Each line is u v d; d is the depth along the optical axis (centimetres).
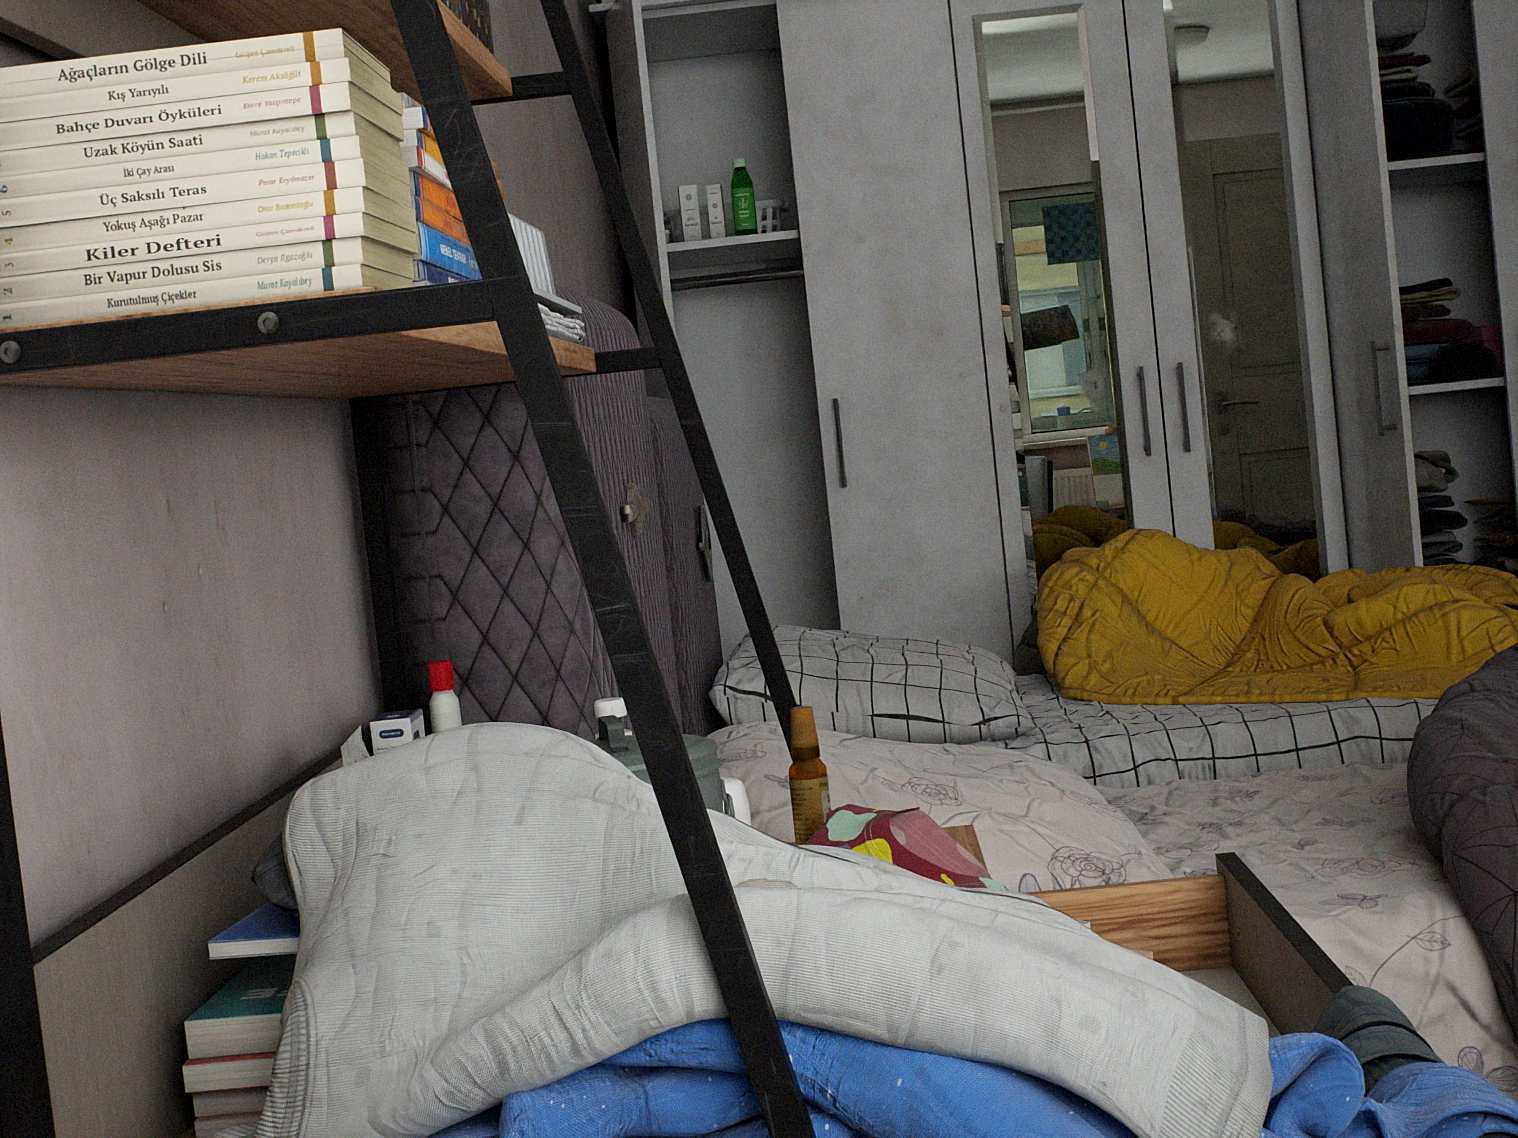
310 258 109.8
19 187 109.9
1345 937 215.3
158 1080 129.0
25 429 127.0
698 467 204.4
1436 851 227.0
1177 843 260.1
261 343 106.8
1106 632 399.4
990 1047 107.4
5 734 119.4
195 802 151.6
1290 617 392.2
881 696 355.0
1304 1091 120.2
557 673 211.2
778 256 523.8
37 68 109.7
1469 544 529.9
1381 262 437.2
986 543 475.3
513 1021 110.4
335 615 197.8
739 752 249.8
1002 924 118.1
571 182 423.0
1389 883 228.2
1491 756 226.9
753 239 477.3
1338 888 228.7
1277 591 403.2
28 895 120.2
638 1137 114.6
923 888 120.4
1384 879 230.4
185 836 148.7
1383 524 451.6
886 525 475.9
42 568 127.4
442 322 106.4
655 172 439.0
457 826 121.2
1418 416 528.5
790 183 530.6
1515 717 238.1
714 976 109.3
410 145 127.7
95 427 139.0
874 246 472.3
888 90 470.1
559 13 202.3
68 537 132.2
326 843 126.3
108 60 109.6
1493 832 213.6
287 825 128.5
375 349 125.6
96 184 109.8
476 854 120.2
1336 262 461.4
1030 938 116.8
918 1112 107.3
